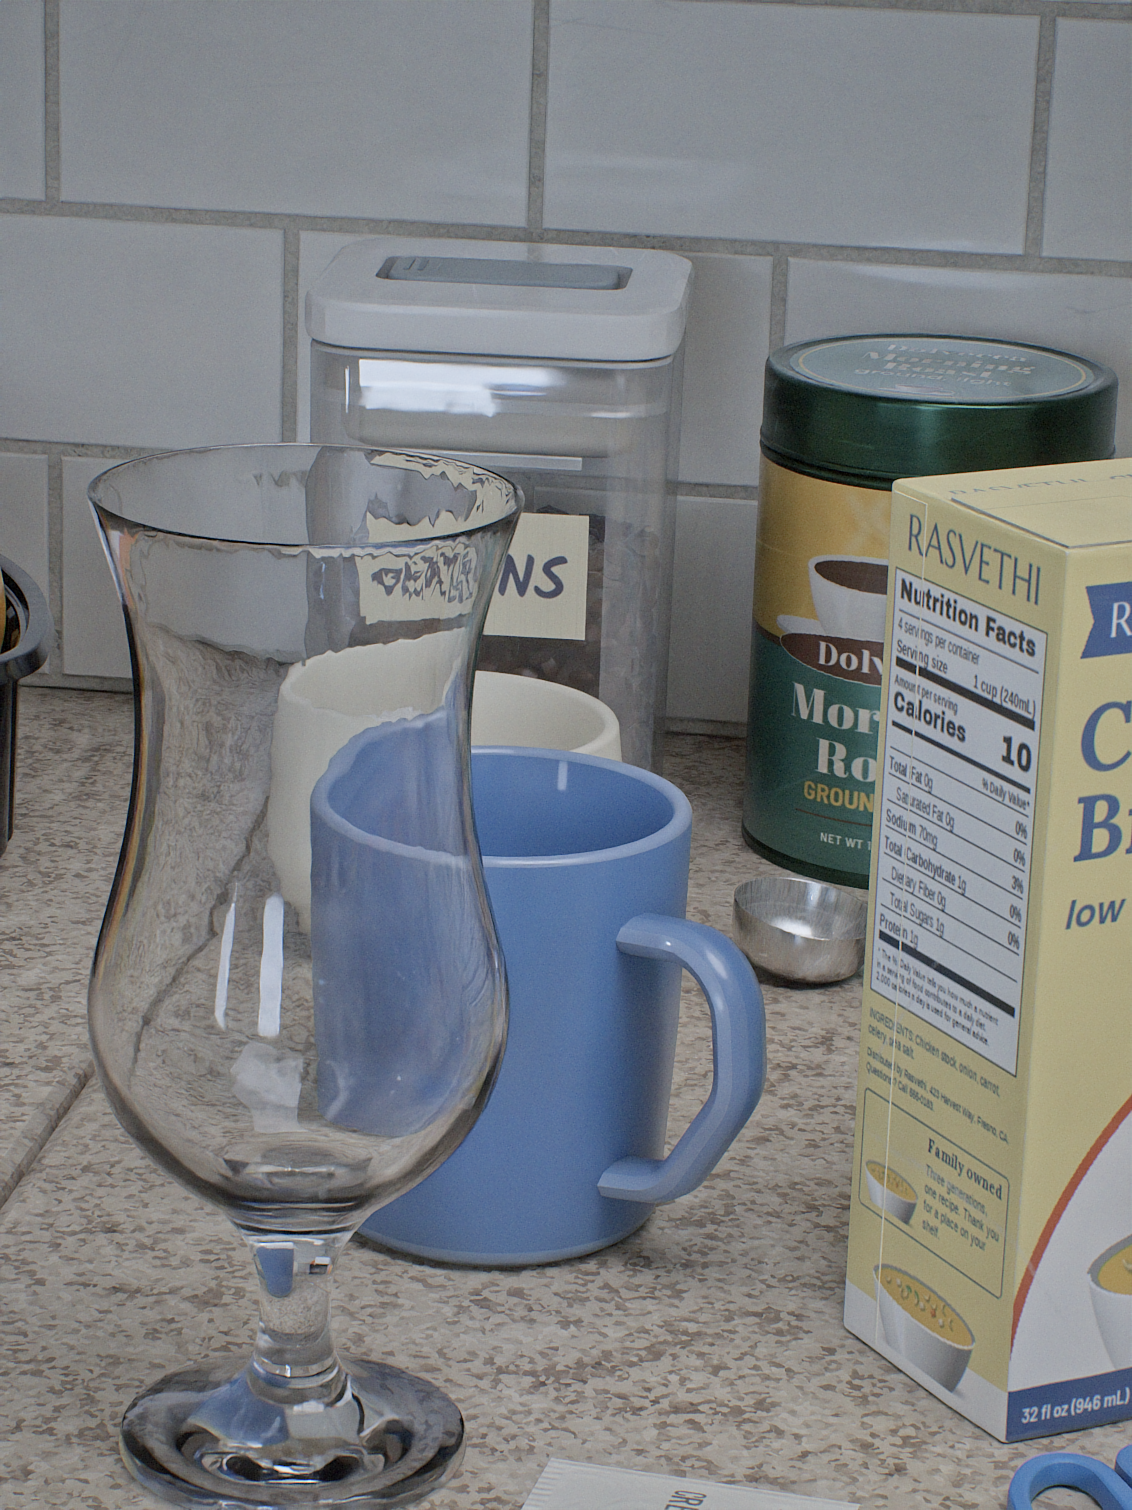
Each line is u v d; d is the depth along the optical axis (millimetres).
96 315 1252
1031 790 766
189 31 1222
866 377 1116
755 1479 786
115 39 1226
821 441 1102
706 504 1242
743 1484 784
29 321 1256
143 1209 900
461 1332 845
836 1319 857
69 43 1228
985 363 1140
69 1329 840
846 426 1095
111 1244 882
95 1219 894
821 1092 981
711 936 844
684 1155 853
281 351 1247
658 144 1212
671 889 866
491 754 916
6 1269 868
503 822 921
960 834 790
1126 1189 797
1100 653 757
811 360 1136
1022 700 765
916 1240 822
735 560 1246
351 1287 865
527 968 848
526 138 1217
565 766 914
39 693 1286
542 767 916
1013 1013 780
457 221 1227
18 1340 834
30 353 1259
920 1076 813
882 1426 810
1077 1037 780
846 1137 954
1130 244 1201
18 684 1117
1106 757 764
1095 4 1183
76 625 1283
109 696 1286
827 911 1075
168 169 1235
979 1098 794
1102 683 759
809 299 1219
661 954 847
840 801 1124
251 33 1219
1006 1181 789
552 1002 852
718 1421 809
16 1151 931
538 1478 783
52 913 1087
